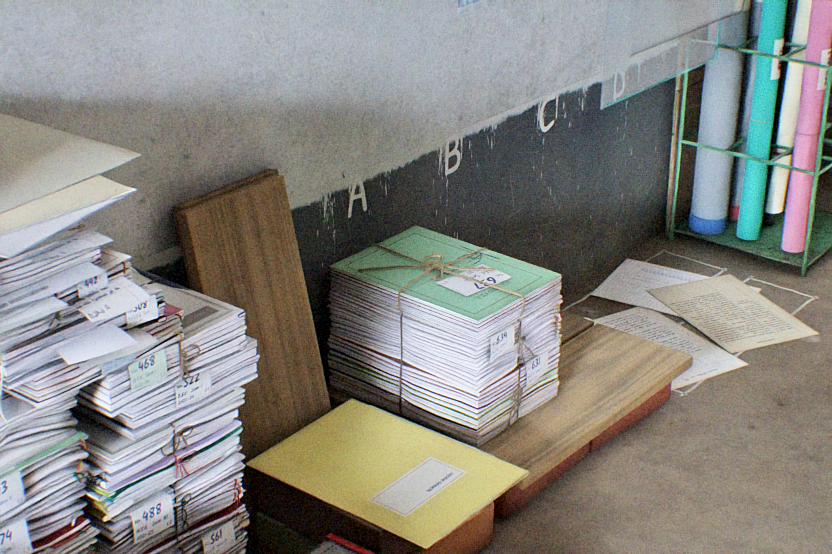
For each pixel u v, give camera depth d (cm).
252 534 230.8
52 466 170.4
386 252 251.8
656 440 260.7
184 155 219.1
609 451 257.2
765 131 321.0
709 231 335.0
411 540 206.5
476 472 221.6
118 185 161.1
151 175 215.1
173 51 211.8
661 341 294.0
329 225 249.6
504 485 218.6
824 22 304.6
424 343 238.4
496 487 218.2
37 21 192.1
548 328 246.7
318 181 244.3
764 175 325.7
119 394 176.1
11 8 188.4
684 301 309.9
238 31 220.7
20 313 158.0
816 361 287.8
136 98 208.8
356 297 245.1
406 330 240.1
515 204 292.2
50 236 149.6
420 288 239.6
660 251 333.1
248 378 194.8
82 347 166.4
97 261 167.1
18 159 167.4
